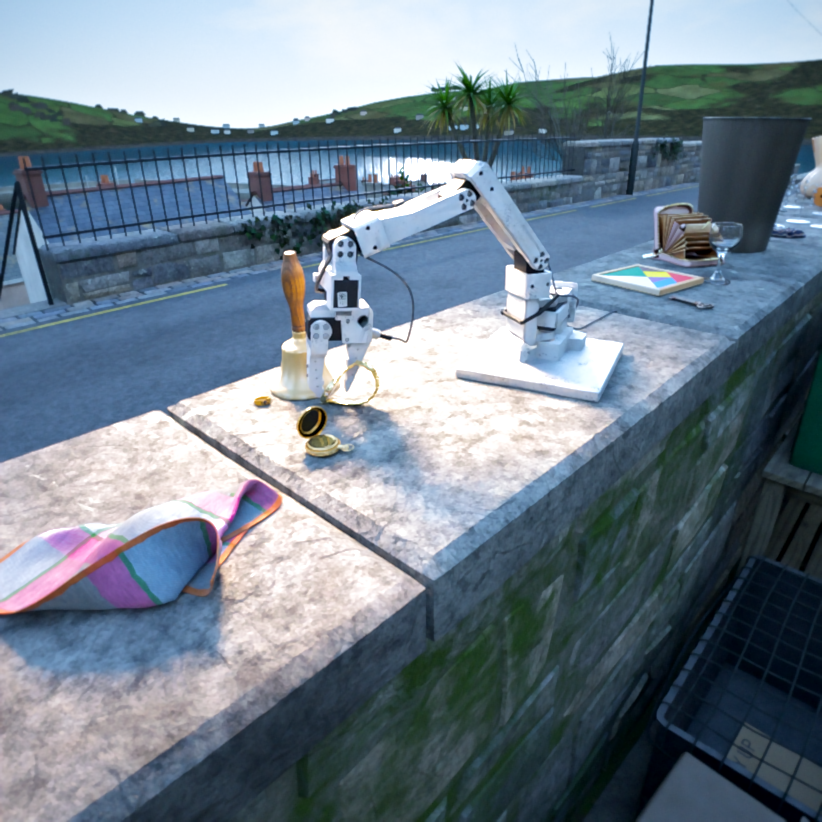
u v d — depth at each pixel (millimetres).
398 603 382
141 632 353
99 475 518
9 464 535
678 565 1095
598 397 628
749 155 1241
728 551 1553
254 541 432
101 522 454
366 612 369
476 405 629
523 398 644
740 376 989
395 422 600
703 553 1244
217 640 348
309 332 593
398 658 400
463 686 531
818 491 1218
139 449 560
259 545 428
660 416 663
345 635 355
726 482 1207
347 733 399
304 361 653
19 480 510
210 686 318
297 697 329
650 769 999
